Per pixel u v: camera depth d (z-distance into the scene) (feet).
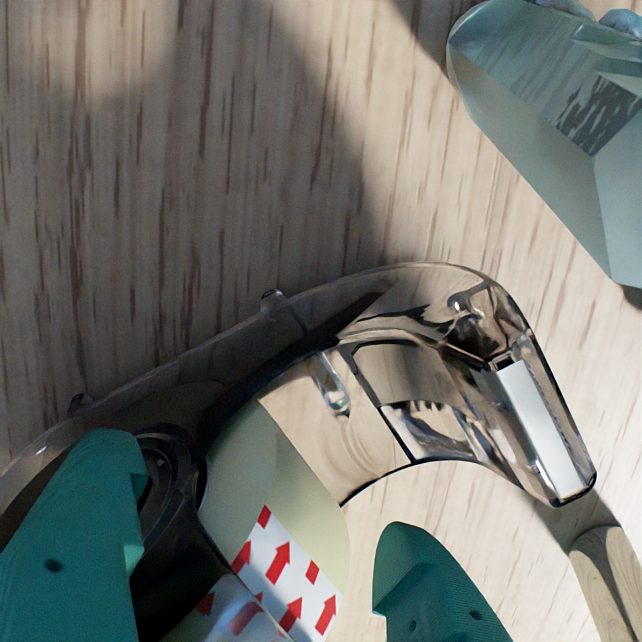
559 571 0.538
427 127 0.382
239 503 0.295
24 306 0.420
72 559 0.211
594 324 0.439
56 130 0.375
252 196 0.396
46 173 0.385
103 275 0.413
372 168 0.391
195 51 0.360
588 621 0.570
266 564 0.280
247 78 0.367
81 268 0.411
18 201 0.391
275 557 0.285
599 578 0.479
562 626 0.570
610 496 0.505
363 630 0.558
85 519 0.227
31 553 0.206
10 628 0.184
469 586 0.280
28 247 0.404
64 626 0.191
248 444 0.326
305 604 0.293
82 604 0.200
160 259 0.410
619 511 0.512
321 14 0.354
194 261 0.412
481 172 0.394
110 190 0.391
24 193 0.389
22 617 0.188
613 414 0.471
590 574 0.488
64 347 0.434
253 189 0.394
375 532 0.509
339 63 0.365
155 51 0.359
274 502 0.292
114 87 0.366
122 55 0.359
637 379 0.459
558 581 0.543
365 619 0.552
